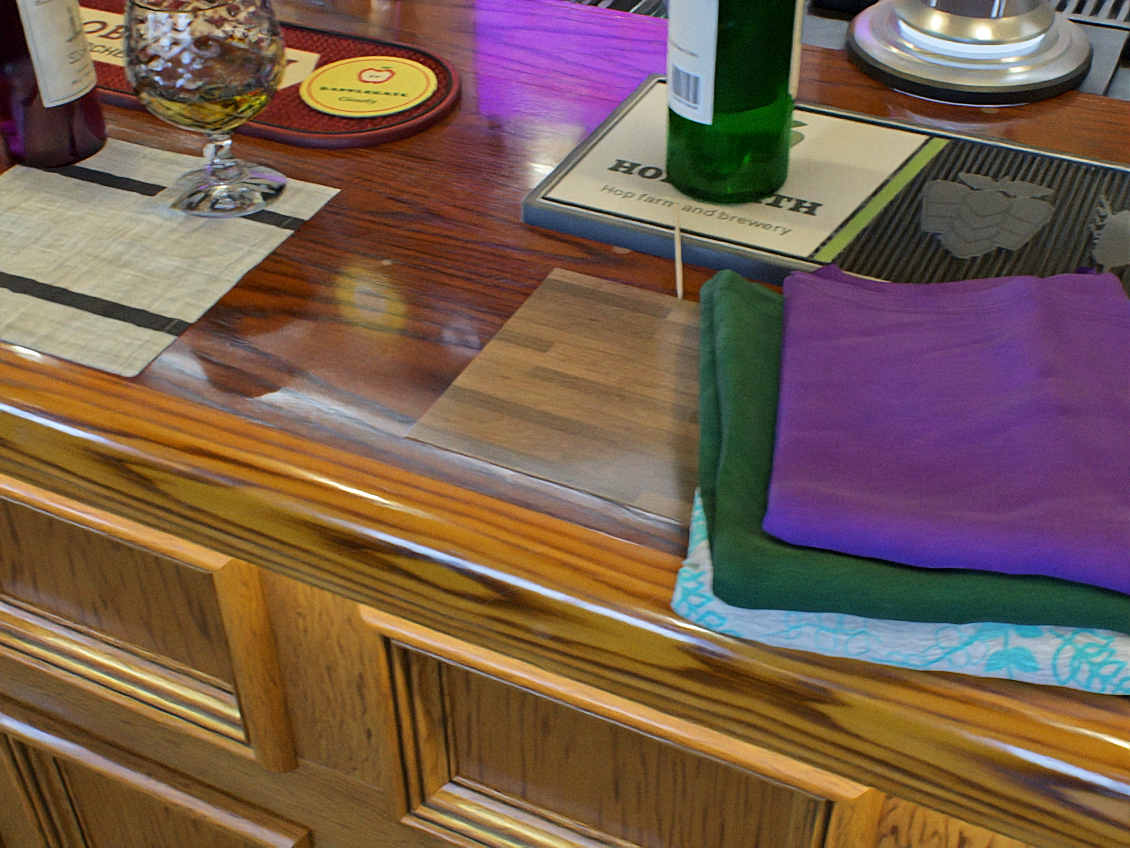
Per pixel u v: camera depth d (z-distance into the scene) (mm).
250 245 854
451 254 845
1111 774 553
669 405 727
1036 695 575
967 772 580
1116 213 847
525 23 1109
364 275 828
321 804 1056
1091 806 561
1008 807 581
